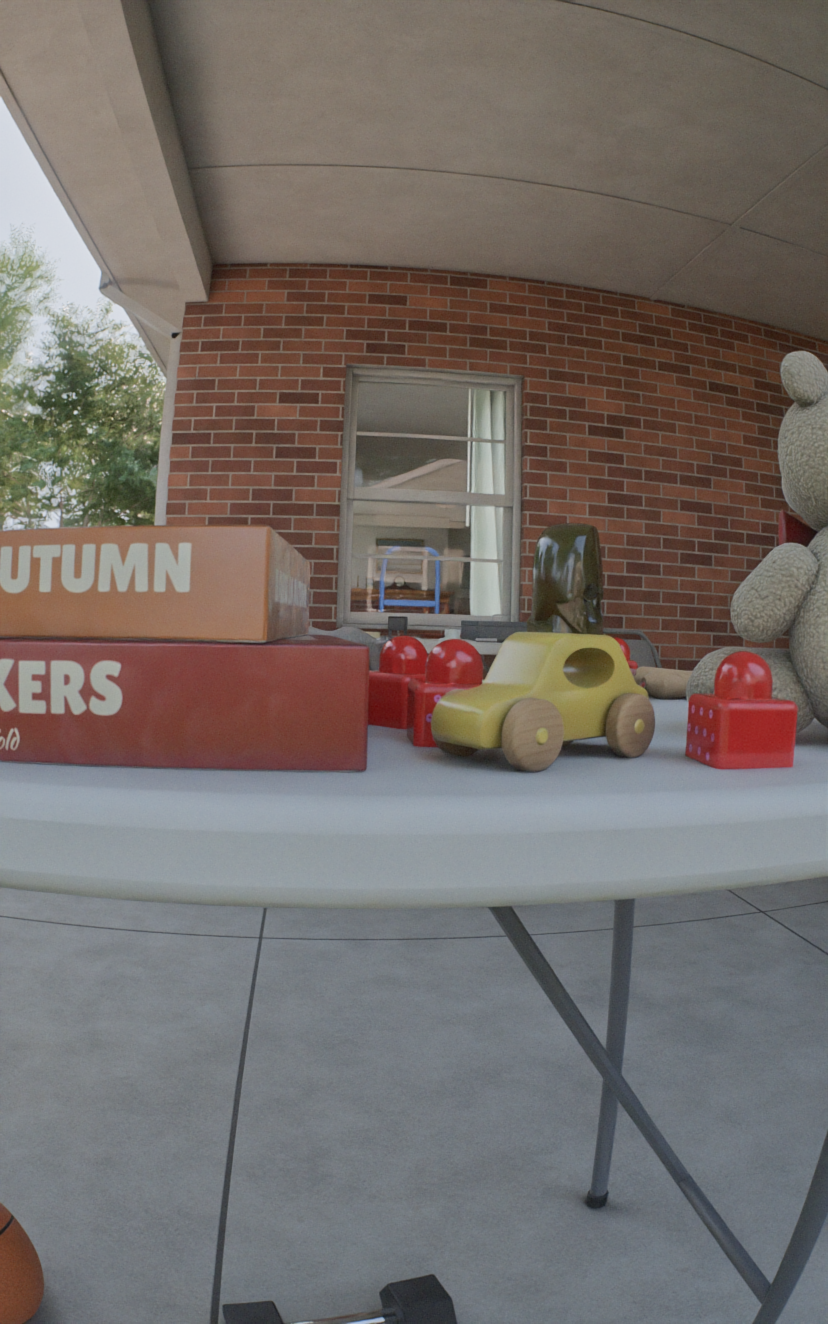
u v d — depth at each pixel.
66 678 0.333
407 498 3.917
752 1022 1.487
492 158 2.609
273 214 3.115
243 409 3.697
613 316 3.880
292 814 0.297
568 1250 0.831
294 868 0.296
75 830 0.286
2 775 0.303
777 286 3.440
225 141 2.438
